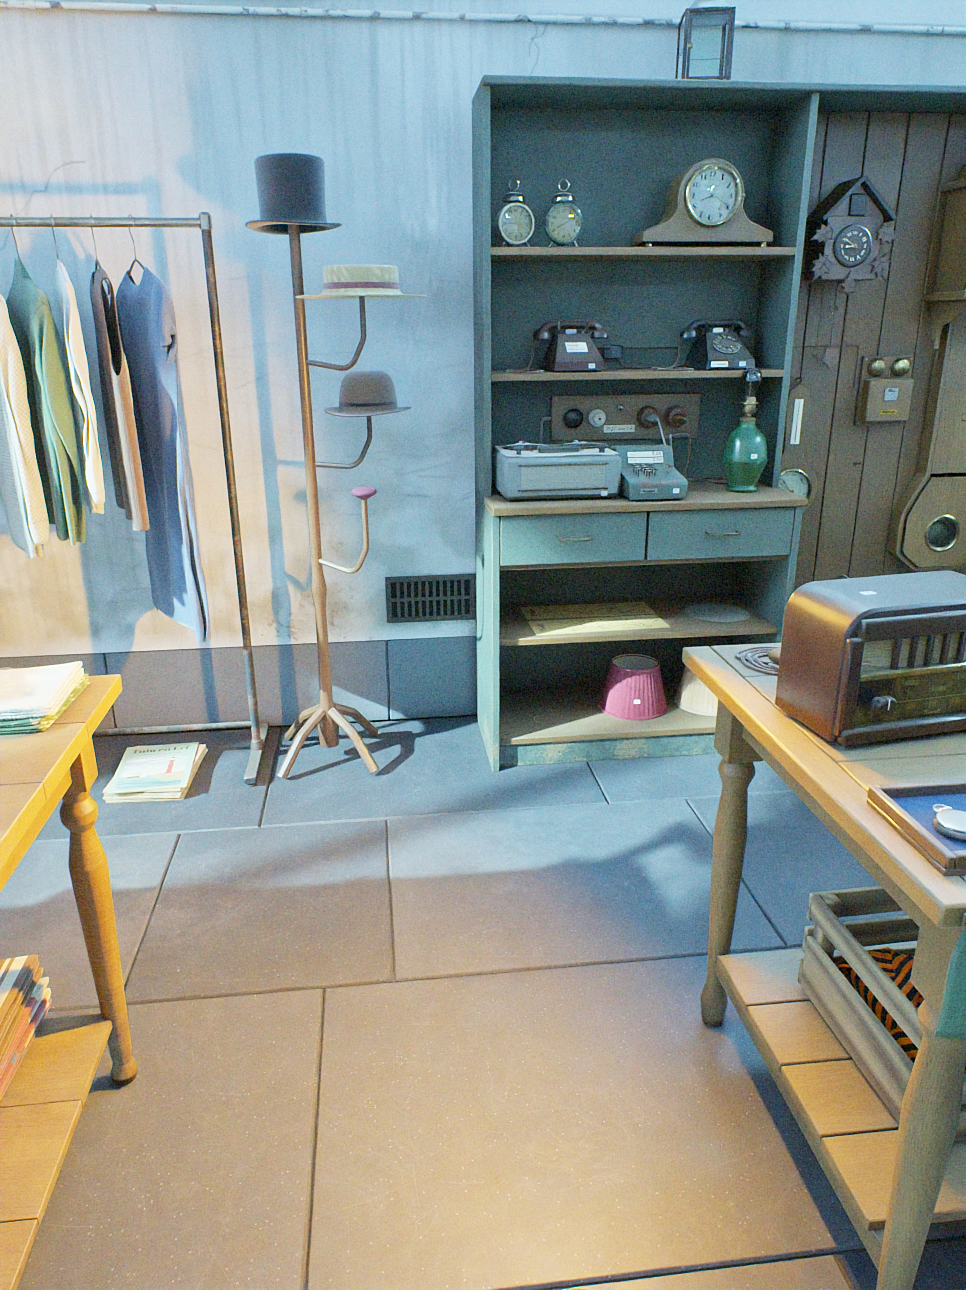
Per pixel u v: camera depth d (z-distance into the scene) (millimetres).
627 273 2689
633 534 2545
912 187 2671
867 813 1018
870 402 2822
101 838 2403
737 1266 1300
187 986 1856
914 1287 1261
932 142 2636
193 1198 1401
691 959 1922
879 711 1135
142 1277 1284
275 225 2401
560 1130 1514
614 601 3000
